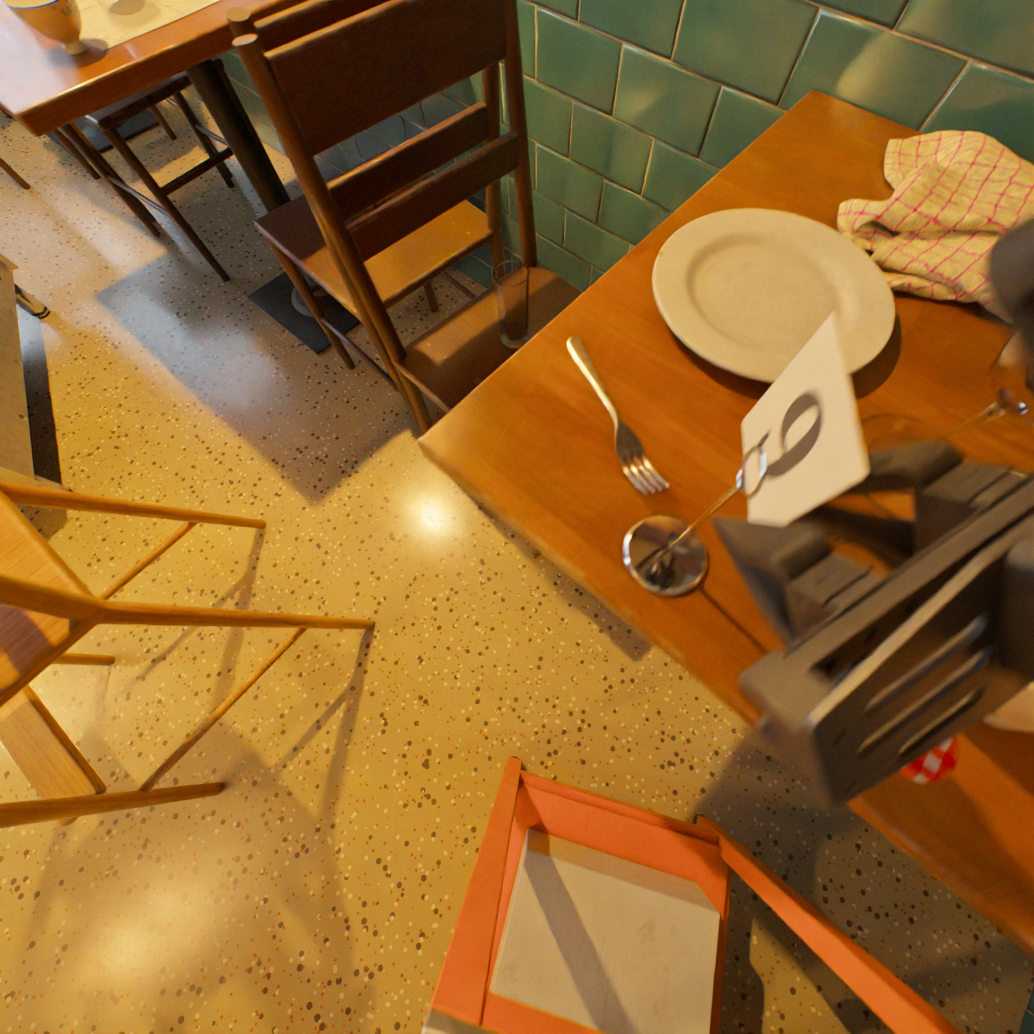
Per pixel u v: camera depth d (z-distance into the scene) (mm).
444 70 538
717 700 985
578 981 616
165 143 1750
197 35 624
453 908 842
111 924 829
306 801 906
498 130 726
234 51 1424
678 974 619
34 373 1316
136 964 808
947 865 262
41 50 604
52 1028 774
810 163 520
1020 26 451
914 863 874
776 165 518
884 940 828
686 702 983
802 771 113
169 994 792
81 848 873
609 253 1013
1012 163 451
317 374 1322
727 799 913
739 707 298
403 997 793
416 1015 784
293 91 448
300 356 1347
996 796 276
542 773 929
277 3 666
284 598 1065
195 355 1346
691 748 949
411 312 1419
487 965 280
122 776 921
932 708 107
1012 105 490
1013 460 368
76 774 674
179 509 867
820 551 132
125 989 794
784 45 575
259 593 1069
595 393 391
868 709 100
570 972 619
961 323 426
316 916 836
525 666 1010
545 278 846
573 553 335
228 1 660
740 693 298
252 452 1218
